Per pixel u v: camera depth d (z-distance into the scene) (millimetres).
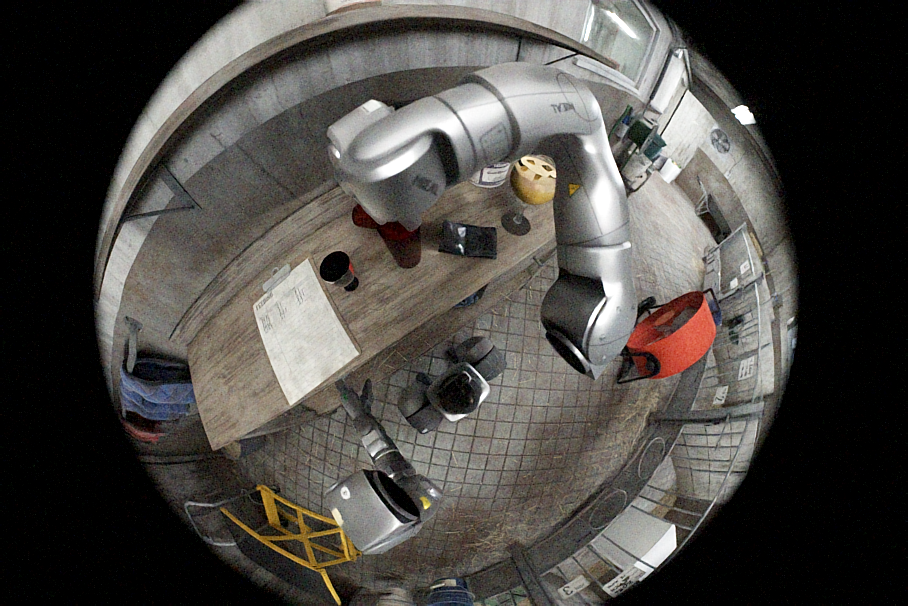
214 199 235
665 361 675
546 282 1399
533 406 1091
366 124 99
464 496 869
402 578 482
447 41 248
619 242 119
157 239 140
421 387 555
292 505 628
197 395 289
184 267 248
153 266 152
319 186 419
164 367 247
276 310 407
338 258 390
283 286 430
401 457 310
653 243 1619
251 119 186
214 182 212
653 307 1174
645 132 831
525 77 78
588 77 460
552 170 357
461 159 98
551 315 174
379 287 439
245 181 271
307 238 489
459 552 655
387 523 84
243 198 294
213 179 205
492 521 779
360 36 170
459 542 702
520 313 1313
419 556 629
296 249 476
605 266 126
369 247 476
